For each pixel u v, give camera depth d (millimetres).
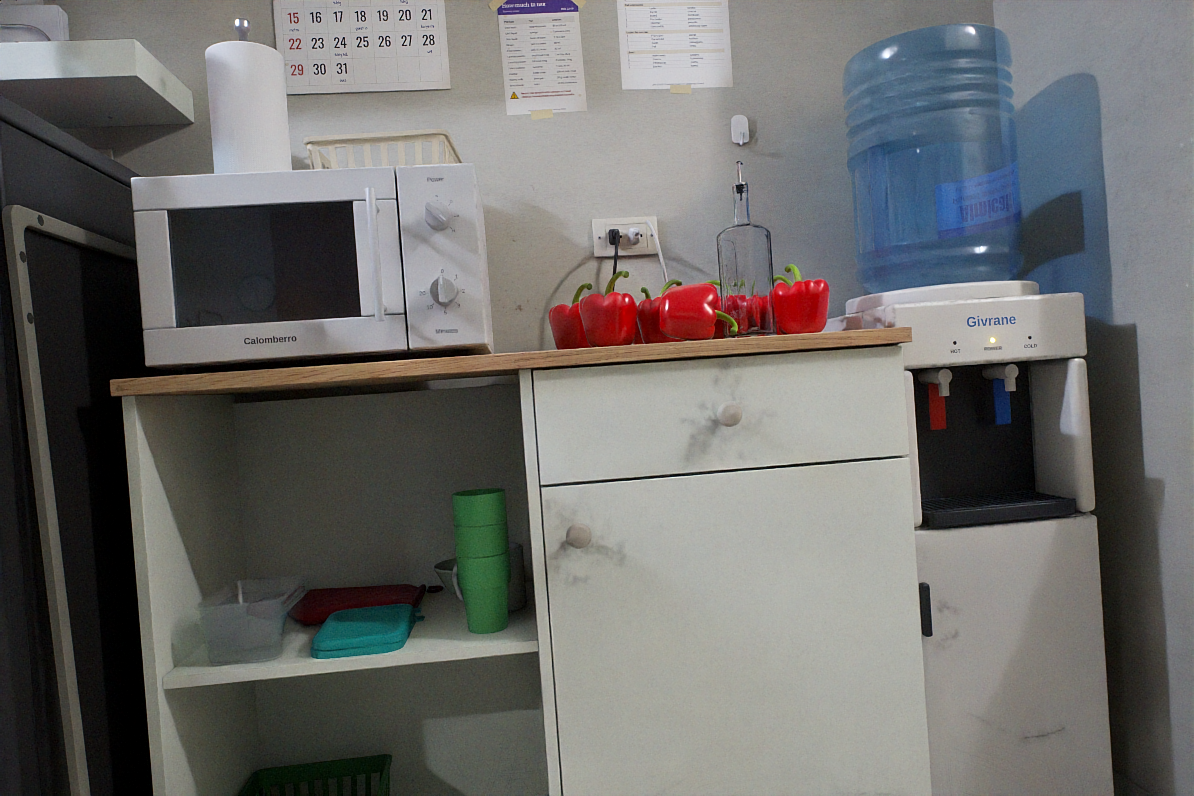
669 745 1164
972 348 1288
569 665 1149
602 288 1580
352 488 1486
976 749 1293
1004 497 1370
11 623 920
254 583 1471
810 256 1619
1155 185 1276
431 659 1144
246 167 1264
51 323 1044
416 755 1501
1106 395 1415
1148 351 1314
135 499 1091
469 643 1164
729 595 1171
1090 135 1408
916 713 1200
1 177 965
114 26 1489
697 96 1595
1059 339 1302
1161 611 1326
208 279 1119
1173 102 1230
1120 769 1447
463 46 1550
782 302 1219
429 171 1135
